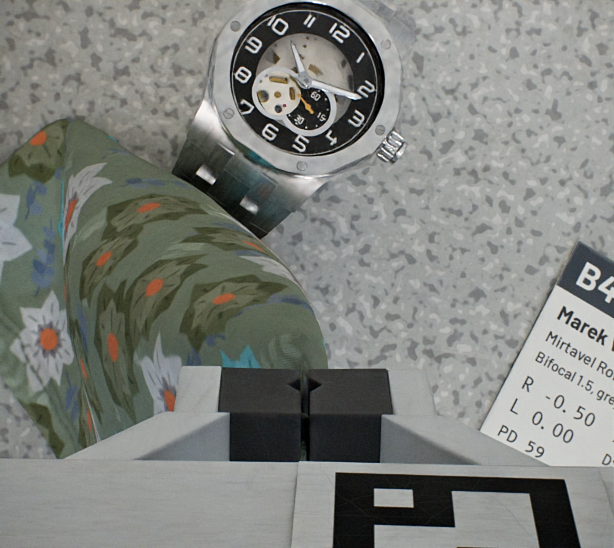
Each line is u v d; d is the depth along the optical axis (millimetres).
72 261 346
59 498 157
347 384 208
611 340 447
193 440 193
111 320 310
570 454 441
